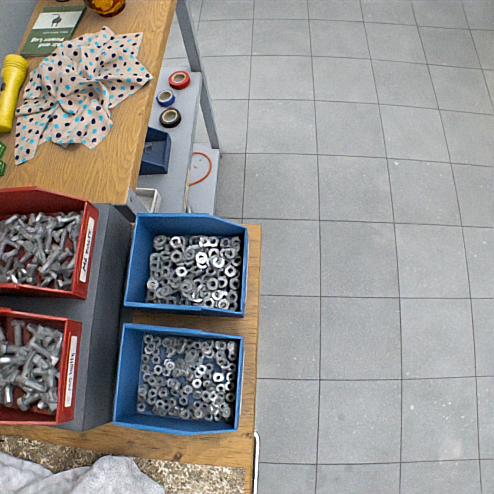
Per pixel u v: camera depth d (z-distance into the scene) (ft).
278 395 3.904
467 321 3.986
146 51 1.986
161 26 2.048
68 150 1.807
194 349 1.240
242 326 1.296
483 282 4.106
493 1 5.516
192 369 1.249
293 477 3.627
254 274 1.348
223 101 5.087
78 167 1.769
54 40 2.059
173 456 1.175
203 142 4.894
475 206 4.400
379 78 5.083
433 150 4.672
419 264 4.227
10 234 1.158
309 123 4.888
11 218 1.163
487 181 4.495
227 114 5.011
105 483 1.009
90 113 1.782
